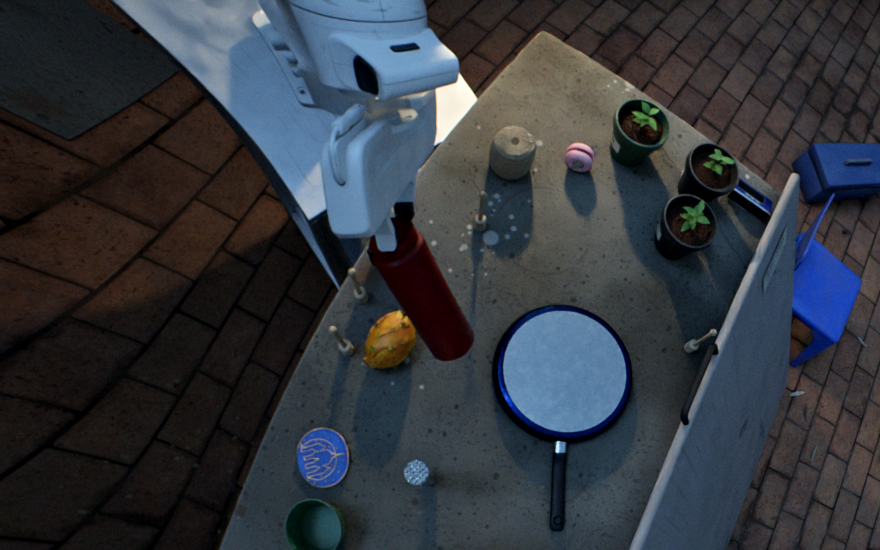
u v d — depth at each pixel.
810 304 1.783
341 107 0.667
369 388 0.673
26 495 0.846
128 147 0.939
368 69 0.258
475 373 0.763
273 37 0.582
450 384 0.742
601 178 0.883
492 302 0.779
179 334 0.971
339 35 0.251
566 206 0.847
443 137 0.788
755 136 2.032
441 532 0.725
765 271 1.046
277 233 1.107
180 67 0.625
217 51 0.586
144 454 0.928
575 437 0.822
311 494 0.619
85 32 0.930
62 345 0.875
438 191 0.727
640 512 0.903
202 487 0.993
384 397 0.686
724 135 1.948
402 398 0.701
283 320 1.129
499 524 0.774
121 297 0.918
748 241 1.050
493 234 0.779
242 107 0.598
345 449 0.646
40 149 0.888
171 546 0.946
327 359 0.637
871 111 2.424
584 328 0.835
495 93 0.771
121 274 0.921
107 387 0.902
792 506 2.042
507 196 0.791
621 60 1.711
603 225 0.884
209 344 1.011
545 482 0.818
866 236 2.340
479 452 0.763
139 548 0.914
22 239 0.867
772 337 1.381
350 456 0.655
